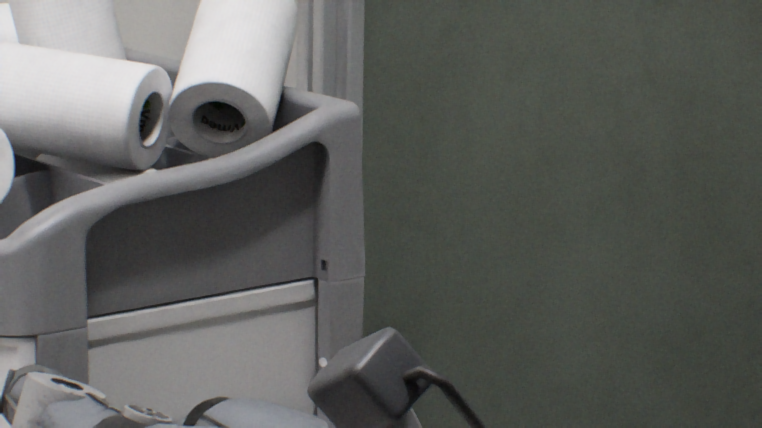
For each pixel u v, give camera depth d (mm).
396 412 476
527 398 1494
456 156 1416
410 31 1374
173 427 654
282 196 849
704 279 1564
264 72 845
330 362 495
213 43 849
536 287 1477
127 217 803
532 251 1468
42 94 831
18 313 770
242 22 859
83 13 871
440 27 1387
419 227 1411
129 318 814
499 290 1459
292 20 884
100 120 823
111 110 821
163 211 813
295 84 1228
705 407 1592
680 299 1555
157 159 853
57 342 779
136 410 663
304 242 861
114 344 813
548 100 1448
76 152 837
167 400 835
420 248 1415
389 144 1384
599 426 1537
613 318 1522
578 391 1519
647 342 1545
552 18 1436
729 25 1525
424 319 1429
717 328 1582
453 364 1451
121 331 812
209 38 853
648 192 1515
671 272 1544
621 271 1517
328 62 1202
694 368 1577
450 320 1442
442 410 1454
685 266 1550
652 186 1516
